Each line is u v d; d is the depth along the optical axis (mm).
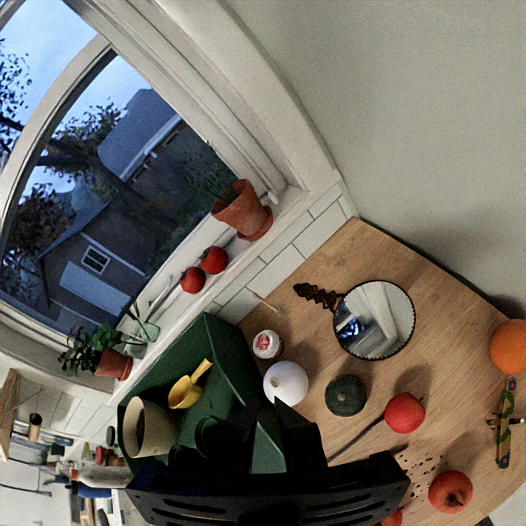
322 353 375
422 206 283
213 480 70
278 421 143
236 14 180
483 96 86
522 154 88
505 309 223
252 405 149
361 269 422
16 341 293
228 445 93
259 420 291
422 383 245
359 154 322
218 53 207
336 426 283
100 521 309
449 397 209
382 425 244
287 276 533
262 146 398
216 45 197
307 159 372
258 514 55
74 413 463
